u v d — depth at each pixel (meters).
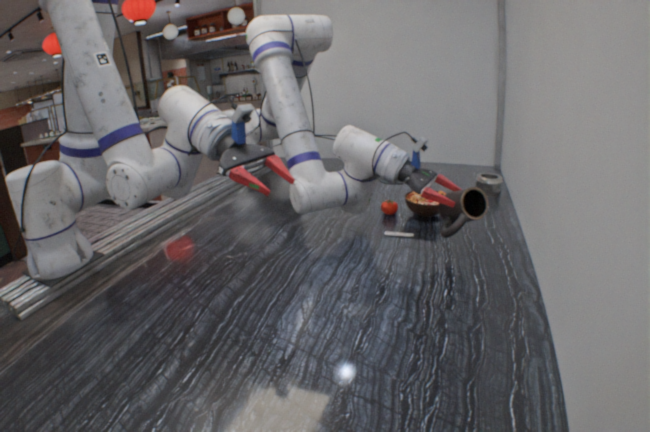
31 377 0.532
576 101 0.519
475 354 0.559
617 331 0.317
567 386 0.434
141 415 0.479
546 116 0.739
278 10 1.763
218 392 0.528
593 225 0.437
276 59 1.027
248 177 0.664
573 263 0.510
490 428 0.419
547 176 0.726
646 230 0.281
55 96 6.658
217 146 0.716
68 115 0.806
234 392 0.528
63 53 0.589
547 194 0.719
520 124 1.091
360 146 0.924
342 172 1.006
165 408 0.495
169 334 0.668
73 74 0.598
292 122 0.990
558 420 0.401
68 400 0.492
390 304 0.720
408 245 0.956
